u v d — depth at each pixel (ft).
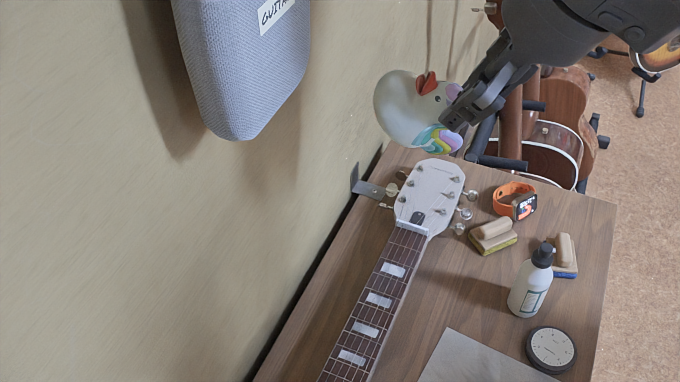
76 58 1.083
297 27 1.401
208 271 1.867
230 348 2.233
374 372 2.439
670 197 6.526
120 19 1.161
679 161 6.935
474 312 2.632
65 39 1.044
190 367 1.949
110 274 1.384
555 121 5.745
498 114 3.960
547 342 2.460
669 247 6.031
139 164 1.365
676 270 5.825
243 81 1.245
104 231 1.316
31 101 1.015
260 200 2.085
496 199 3.098
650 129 7.351
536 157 4.524
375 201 3.114
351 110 2.761
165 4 1.278
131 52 1.222
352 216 3.044
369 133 3.181
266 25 1.252
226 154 1.749
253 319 2.372
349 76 2.588
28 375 1.210
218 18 1.107
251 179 1.964
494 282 2.743
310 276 2.945
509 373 2.421
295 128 2.189
